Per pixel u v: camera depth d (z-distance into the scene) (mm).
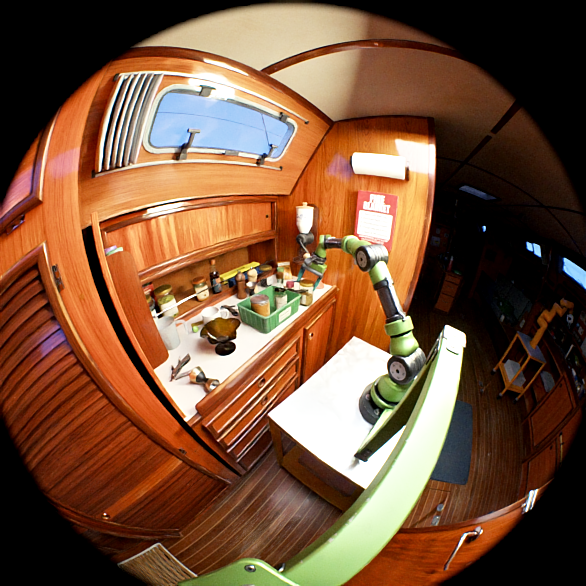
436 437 81
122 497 198
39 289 89
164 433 372
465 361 1661
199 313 859
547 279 818
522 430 623
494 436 784
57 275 119
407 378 406
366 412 516
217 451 571
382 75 211
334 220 938
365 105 443
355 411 558
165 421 372
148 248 561
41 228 70
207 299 888
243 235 971
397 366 432
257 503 745
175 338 701
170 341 683
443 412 96
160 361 396
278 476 919
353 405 578
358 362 748
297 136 622
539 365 795
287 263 1207
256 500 762
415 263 793
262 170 689
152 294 778
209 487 594
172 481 389
